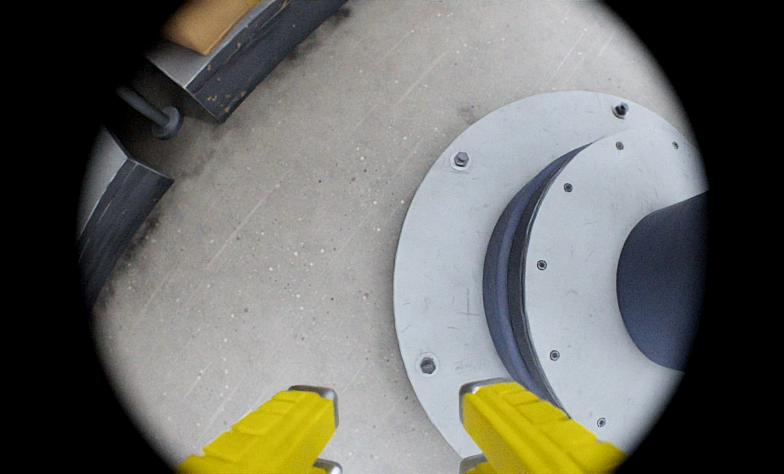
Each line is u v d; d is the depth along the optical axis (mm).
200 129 422
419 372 303
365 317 363
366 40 432
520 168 335
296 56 434
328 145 404
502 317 259
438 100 407
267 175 402
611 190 231
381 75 419
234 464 55
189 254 389
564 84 402
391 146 399
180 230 396
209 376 360
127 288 387
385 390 347
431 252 325
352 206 387
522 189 303
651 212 225
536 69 408
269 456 60
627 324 208
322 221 386
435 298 316
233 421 349
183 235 395
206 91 360
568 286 221
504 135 343
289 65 432
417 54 422
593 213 229
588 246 225
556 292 220
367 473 330
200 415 351
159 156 420
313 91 421
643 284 187
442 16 433
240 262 383
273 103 421
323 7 420
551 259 225
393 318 361
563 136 339
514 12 429
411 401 343
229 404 353
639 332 197
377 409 344
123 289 387
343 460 335
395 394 345
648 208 227
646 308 184
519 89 404
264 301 373
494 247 291
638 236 208
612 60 406
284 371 357
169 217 401
